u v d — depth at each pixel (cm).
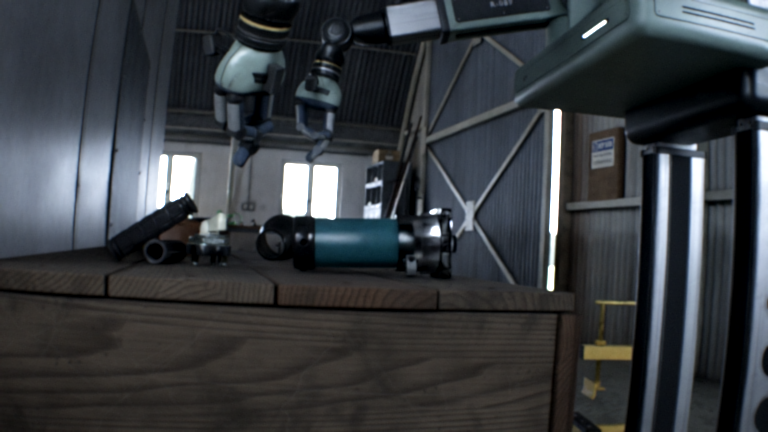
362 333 65.5
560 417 70.8
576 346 73.3
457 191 749.9
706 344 380.1
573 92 129.5
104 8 157.1
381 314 66.1
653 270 135.3
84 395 58.1
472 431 68.6
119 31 188.9
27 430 56.3
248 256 147.8
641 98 129.2
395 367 66.4
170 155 980.7
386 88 979.8
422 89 951.5
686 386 135.6
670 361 135.1
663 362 134.8
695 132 122.8
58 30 111.6
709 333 378.3
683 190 136.3
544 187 549.6
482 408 68.9
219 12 862.7
